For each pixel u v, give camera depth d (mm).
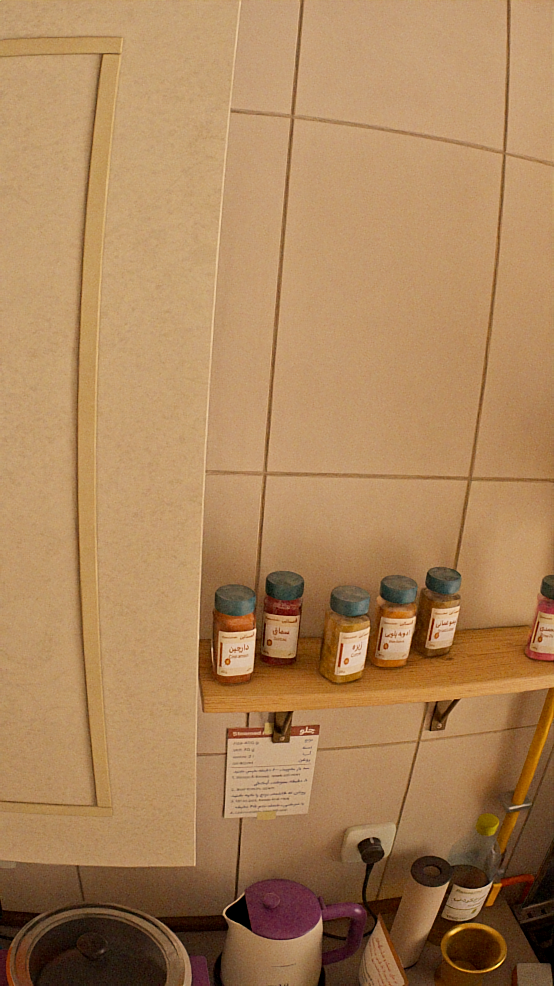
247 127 678
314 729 921
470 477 848
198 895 1001
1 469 416
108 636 463
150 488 437
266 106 673
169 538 449
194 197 387
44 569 441
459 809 1032
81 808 504
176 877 979
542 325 802
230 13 353
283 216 717
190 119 372
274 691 748
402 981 752
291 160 697
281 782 942
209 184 386
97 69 352
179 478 438
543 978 866
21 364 399
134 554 448
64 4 334
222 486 795
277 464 798
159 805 517
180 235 393
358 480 821
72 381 408
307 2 640
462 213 744
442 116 704
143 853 532
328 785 962
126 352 409
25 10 330
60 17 336
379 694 762
